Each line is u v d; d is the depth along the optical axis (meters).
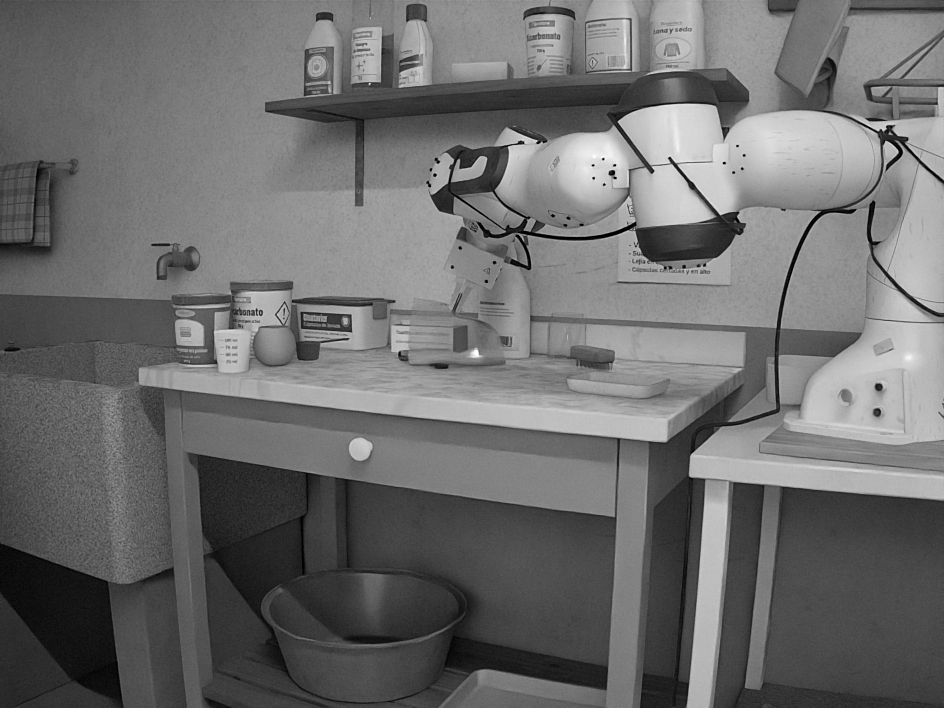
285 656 1.574
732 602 1.620
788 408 1.327
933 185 0.964
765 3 1.491
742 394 1.581
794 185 0.906
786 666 1.580
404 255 1.866
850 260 1.474
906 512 1.462
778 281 1.535
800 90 1.350
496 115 1.745
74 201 2.321
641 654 1.184
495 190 1.141
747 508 1.594
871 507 1.490
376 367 1.526
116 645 1.642
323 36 1.742
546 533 1.780
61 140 2.331
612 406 1.172
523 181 1.095
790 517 1.559
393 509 1.936
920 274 1.006
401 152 1.848
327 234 1.948
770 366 1.363
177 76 2.112
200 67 2.076
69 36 2.291
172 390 1.494
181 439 1.496
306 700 1.538
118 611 1.626
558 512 1.764
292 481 1.958
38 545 1.631
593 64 1.498
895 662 1.485
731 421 1.228
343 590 1.810
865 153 0.931
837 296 1.490
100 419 1.502
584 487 1.178
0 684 1.904
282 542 1.966
